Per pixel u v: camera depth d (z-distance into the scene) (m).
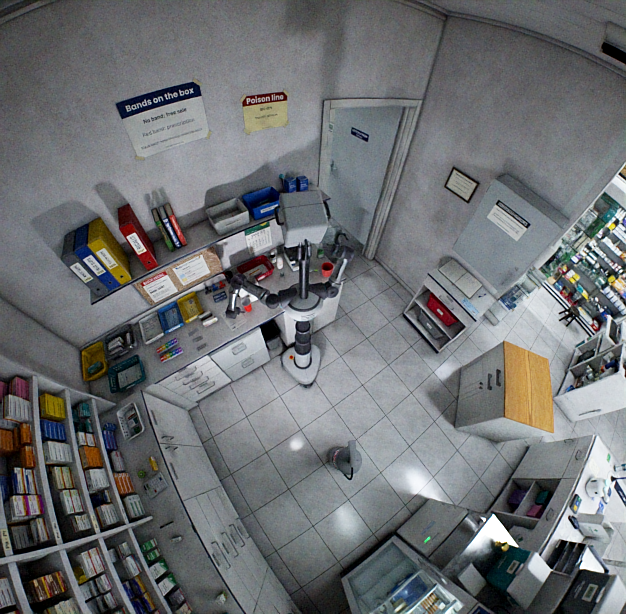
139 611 0.579
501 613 0.761
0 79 0.344
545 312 3.210
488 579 0.902
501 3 0.590
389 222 2.905
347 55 1.124
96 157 0.835
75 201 0.898
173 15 0.587
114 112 0.752
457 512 1.397
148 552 0.910
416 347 2.769
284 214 0.879
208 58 0.811
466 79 1.317
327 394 2.429
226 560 1.029
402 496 1.913
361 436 2.215
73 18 0.379
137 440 1.245
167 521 1.024
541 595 0.695
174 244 1.377
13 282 0.875
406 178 2.347
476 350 2.782
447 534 1.283
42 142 0.623
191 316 1.802
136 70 0.680
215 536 1.167
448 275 2.192
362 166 2.611
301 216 0.886
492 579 0.879
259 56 0.920
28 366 0.916
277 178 1.609
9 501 0.407
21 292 0.941
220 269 1.922
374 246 3.263
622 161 0.783
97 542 0.615
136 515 0.952
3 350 0.772
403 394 2.459
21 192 0.678
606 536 0.775
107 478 0.922
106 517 0.764
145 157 0.995
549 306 3.289
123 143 0.876
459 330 2.442
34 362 0.975
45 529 0.453
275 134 1.337
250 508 1.805
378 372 2.583
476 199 1.822
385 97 1.512
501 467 2.023
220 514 1.424
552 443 1.776
